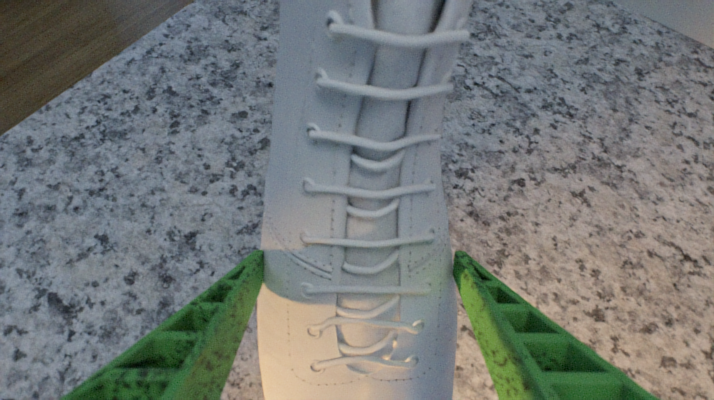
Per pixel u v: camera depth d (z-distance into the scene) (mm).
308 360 149
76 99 473
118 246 397
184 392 87
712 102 503
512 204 432
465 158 455
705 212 436
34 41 1611
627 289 396
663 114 492
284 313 148
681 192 445
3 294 374
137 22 1675
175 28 527
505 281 395
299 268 137
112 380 88
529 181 445
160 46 513
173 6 1723
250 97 482
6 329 361
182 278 386
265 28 533
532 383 88
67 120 459
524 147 464
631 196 441
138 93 479
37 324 363
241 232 408
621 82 512
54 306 371
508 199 434
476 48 530
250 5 551
